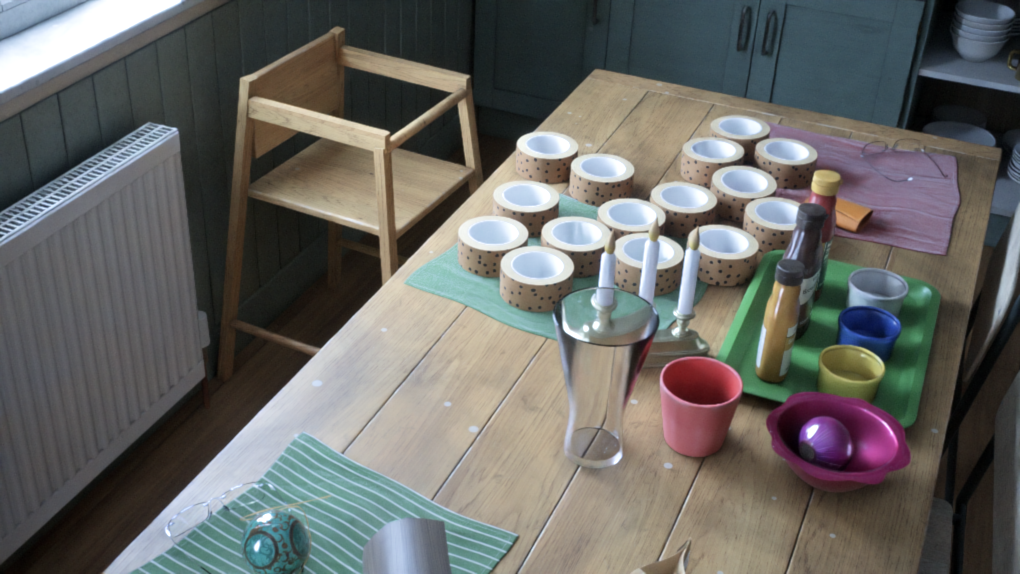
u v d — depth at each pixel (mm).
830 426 1560
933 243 2125
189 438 2786
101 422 2445
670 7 3656
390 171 2534
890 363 1815
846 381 1697
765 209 2127
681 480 1584
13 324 2139
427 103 3773
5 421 2181
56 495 2367
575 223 2038
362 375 1743
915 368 1776
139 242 2418
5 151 2163
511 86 3993
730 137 2329
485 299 1920
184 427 2818
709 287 1978
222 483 1544
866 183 2306
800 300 1812
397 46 3488
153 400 2603
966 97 4006
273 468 1568
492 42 3934
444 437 1636
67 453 2368
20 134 2187
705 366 1650
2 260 2075
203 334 2754
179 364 2665
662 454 1626
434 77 2777
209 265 2861
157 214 2450
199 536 1462
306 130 2568
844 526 1526
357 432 1638
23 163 2211
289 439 1620
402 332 1836
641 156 2363
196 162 2709
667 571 1329
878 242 2120
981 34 3456
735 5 3569
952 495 2637
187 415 2854
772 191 2151
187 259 2596
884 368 1723
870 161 2385
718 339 1856
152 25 2425
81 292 2290
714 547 1485
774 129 2488
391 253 2595
